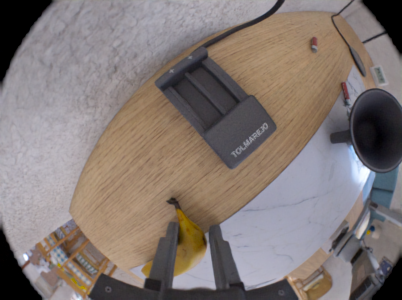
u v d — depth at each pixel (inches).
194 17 2.56
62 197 3.85
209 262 5.46
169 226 4.17
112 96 3.48
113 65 2.41
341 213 5.46
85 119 3.02
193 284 5.85
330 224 5.51
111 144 4.61
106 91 3.03
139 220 5.09
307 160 4.79
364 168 5.06
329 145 4.72
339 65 4.01
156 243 5.29
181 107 3.89
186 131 4.62
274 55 4.18
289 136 4.69
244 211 5.02
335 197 5.18
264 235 5.26
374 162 2.07
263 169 4.84
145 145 4.65
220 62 4.26
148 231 5.18
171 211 5.02
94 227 5.24
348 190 5.20
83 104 2.49
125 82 3.47
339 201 5.26
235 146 3.69
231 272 2.40
